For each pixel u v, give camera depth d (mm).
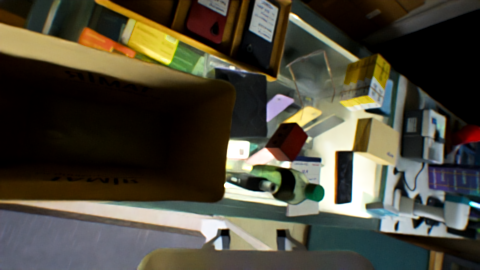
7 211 759
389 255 1279
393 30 1998
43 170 255
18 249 770
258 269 184
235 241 1543
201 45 417
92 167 344
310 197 354
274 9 507
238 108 422
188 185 271
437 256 1113
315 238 1722
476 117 3809
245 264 190
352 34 2102
